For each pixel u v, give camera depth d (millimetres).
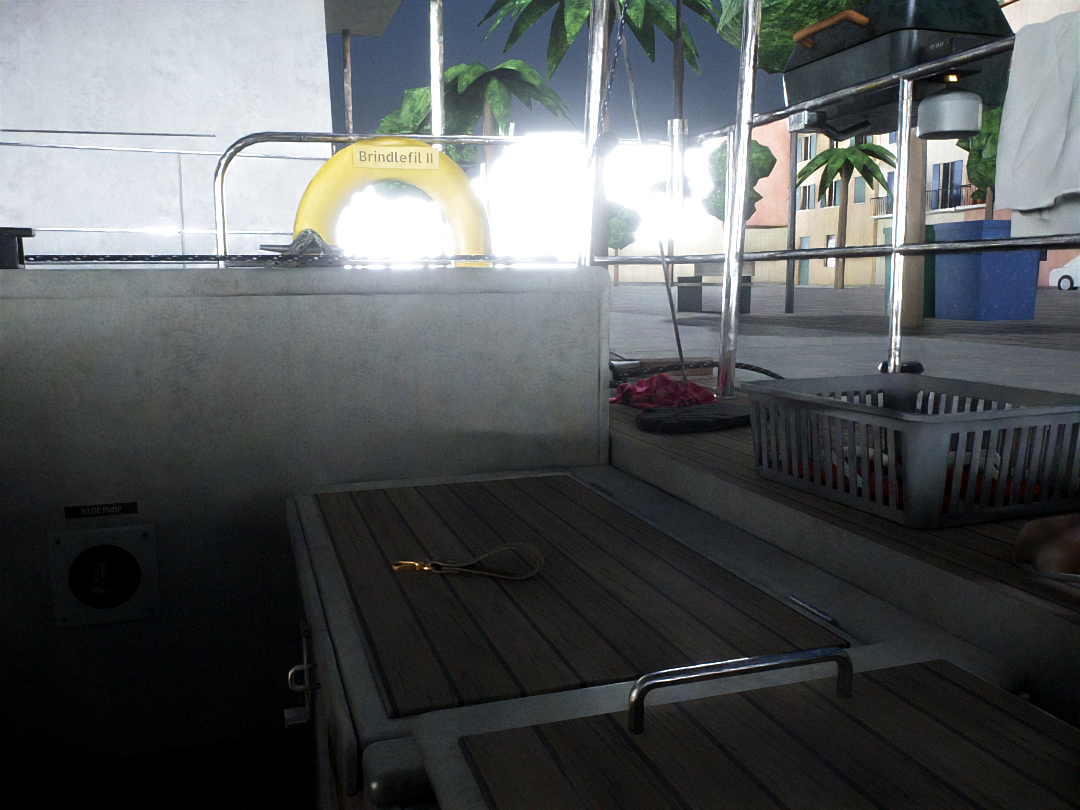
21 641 1378
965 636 843
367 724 682
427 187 2203
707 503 1305
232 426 1432
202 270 1388
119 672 1426
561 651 798
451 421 1538
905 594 918
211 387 1416
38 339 1335
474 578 994
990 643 815
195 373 1406
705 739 577
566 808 503
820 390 1326
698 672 593
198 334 1400
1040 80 1321
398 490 1413
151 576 1412
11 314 1321
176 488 1418
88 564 1370
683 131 2272
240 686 1486
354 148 2121
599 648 803
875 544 959
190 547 1435
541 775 537
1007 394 1202
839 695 633
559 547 1106
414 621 871
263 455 1452
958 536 977
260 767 1416
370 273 1458
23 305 1324
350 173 2128
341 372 1473
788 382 1306
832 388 1333
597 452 1626
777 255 1998
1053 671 752
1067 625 737
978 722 596
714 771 540
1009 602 792
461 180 2212
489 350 1543
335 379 1471
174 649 1447
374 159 2138
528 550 977
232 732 1491
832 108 1921
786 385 1305
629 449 1561
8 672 1378
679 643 813
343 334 1466
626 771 541
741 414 1706
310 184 2128
